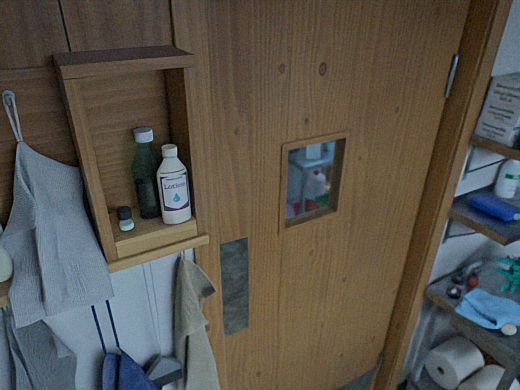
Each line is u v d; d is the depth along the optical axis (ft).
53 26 2.107
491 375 5.911
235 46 2.910
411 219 5.189
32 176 2.124
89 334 3.102
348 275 5.036
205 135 2.805
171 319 3.473
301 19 3.081
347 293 5.218
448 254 5.672
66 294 2.272
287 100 3.357
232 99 3.092
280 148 3.552
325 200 11.166
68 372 3.154
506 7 3.817
